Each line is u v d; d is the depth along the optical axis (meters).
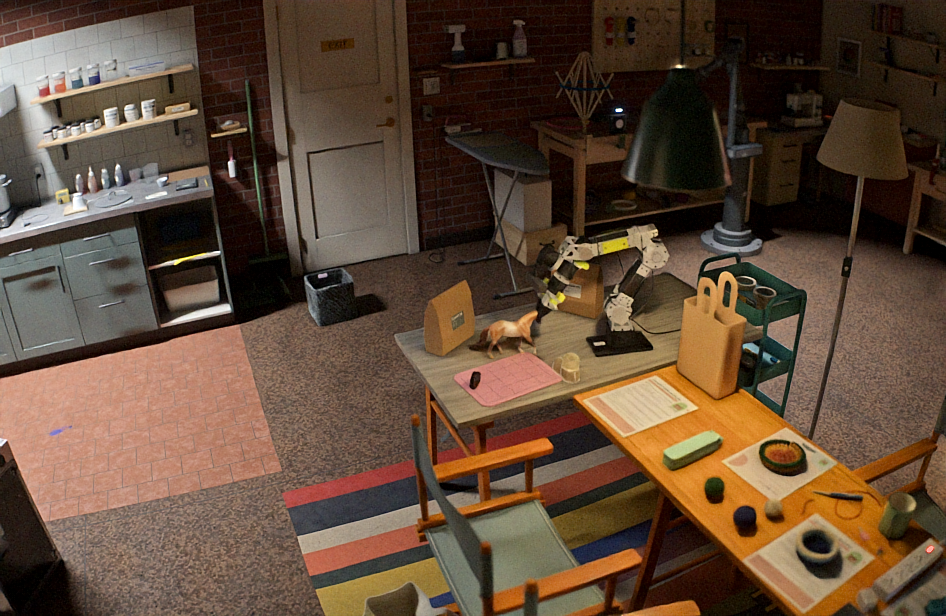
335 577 2.509
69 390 3.646
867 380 3.539
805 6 5.868
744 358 2.986
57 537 2.587
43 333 3.771
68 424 3.346
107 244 3.757
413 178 5.038
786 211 5.987
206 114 4.274
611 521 2.752
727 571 2.452
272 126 4.493
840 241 5.348
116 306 3.917
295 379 3.766
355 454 3.188
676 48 5.452
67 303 3.771
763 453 1.854
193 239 4.330
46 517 2.690
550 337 2.592
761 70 5.941
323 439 3.290
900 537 1.531
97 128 3.901
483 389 2.297
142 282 3.936
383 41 4.566
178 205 4.413
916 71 5.162
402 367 3.859
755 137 5.432
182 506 2.836
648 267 2.364
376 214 5.062
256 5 4.122
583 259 2.345
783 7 5.770
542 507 2.219
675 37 5.407
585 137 4.725
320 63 4.466
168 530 2.695
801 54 5.888
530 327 2.664
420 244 5.283
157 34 3.928
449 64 4.664
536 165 4.094
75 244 3.668
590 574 1.690
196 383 3.729
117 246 3.788
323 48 4.430
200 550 2.603
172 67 4.002
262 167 4.574
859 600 1.370
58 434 3.261
